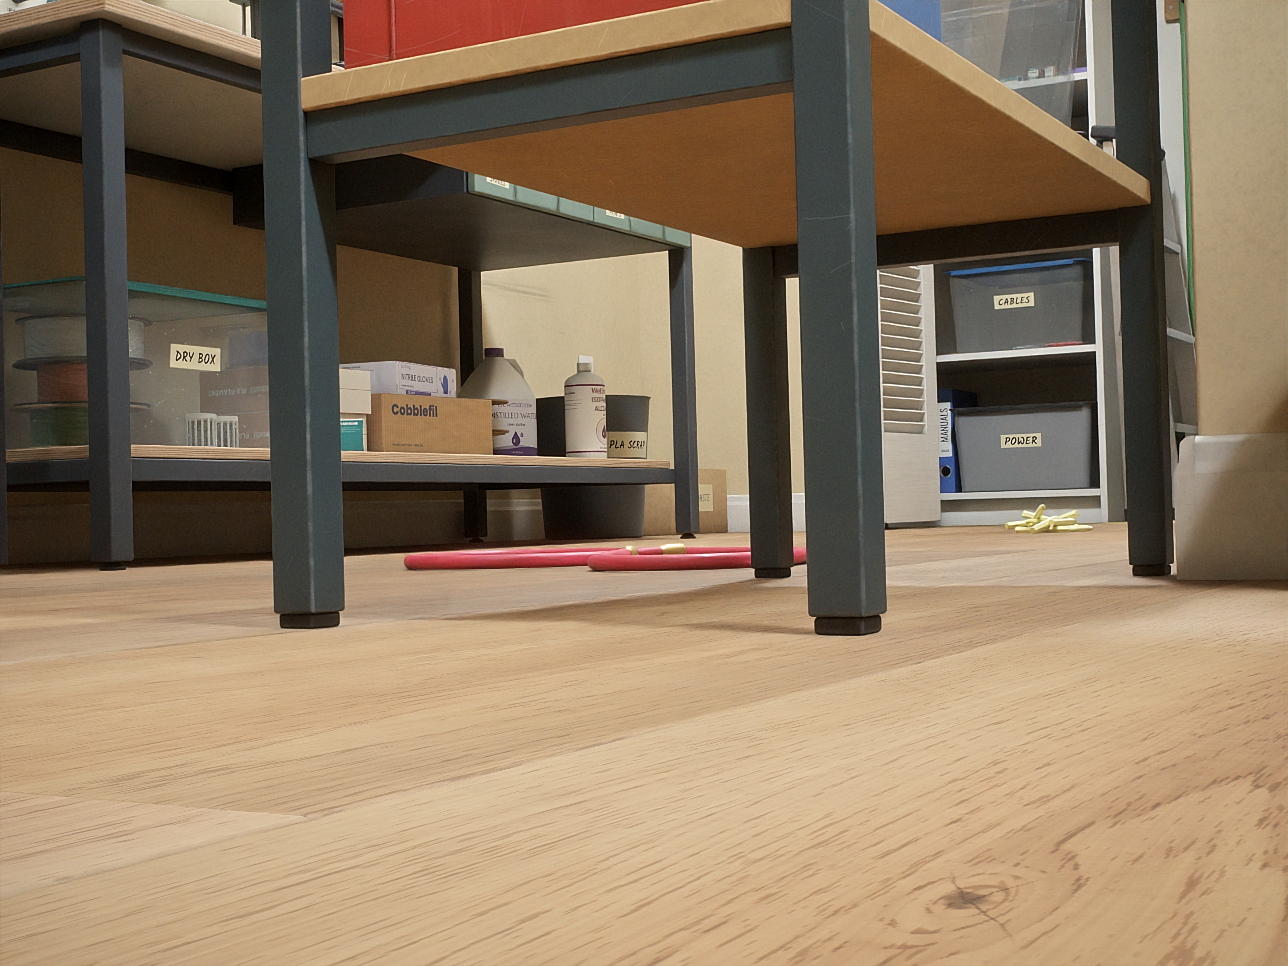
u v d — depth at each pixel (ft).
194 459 8.065
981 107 3.119
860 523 2.491
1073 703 1.592
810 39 2.530
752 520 4.711
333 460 3.049
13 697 1.936
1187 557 3.940
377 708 1.711
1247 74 3.921
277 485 3.027
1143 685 1.730
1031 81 15.165
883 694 1.711
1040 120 3.383
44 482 7.677
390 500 12.506
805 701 1.668
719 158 3.507
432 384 11.014
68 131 9.620
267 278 3.039
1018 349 15.533
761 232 4.454
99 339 7.484
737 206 4.065
